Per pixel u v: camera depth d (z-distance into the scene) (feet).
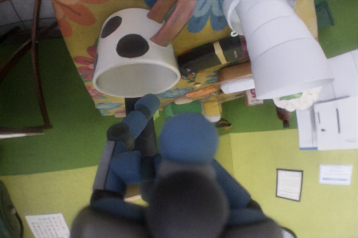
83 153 2.027
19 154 1.295
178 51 0.584
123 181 0.227
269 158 2.931
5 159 1.078
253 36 0.253
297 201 2.032
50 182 1.565
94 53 0.450
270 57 0.217
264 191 3.001
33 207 1.216
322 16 0.903
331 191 1.328
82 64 0.498
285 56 0.186
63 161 1.791
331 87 1.428
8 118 1.226
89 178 1.999
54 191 1.567
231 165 4.090
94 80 0.288
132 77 0.517
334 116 1.273
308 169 1.941
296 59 0.170
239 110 3.774
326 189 1.450
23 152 1.354
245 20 0.268
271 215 2.660
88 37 0.348
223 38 0.500
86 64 0.509
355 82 0.935
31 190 1.294
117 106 1.550
